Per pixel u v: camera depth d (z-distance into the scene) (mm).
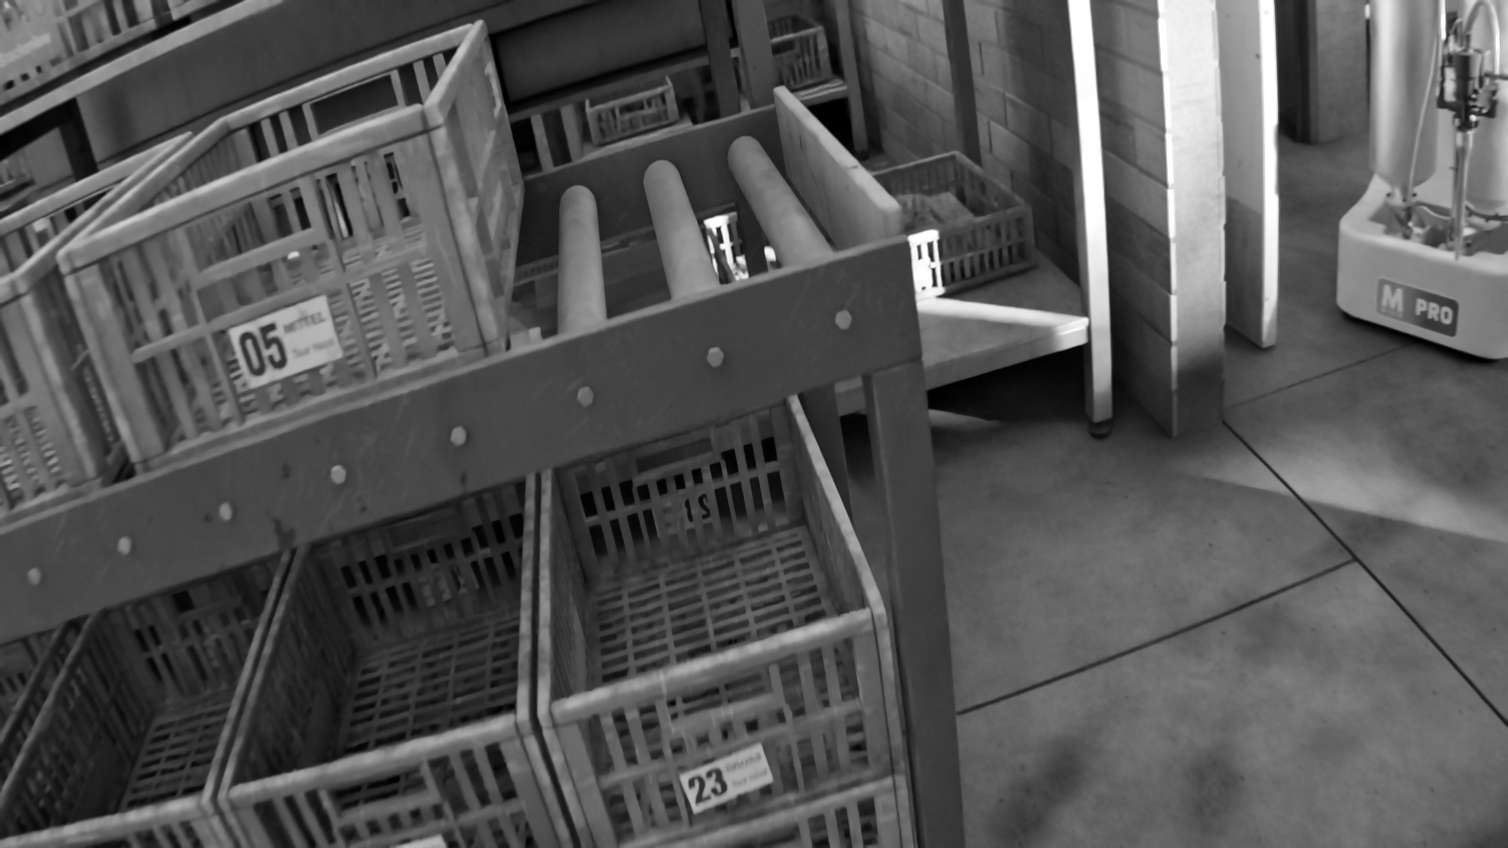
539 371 702
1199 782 1221
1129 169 1747
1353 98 2776
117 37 986
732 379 723
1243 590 1467
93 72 962
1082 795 1262
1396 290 1838
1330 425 1727
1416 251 1771
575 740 854
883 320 721
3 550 694
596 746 1035
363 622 1961
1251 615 1422
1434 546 1409
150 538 709
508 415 711
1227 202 1956
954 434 2008
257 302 682
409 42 1430
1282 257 2287
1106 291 1760
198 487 699
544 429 719
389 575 2086
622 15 1654
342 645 1231
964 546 1727
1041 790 1287
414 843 878
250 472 700
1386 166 1817
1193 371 1769
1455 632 1265
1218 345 1755
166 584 725
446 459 718
